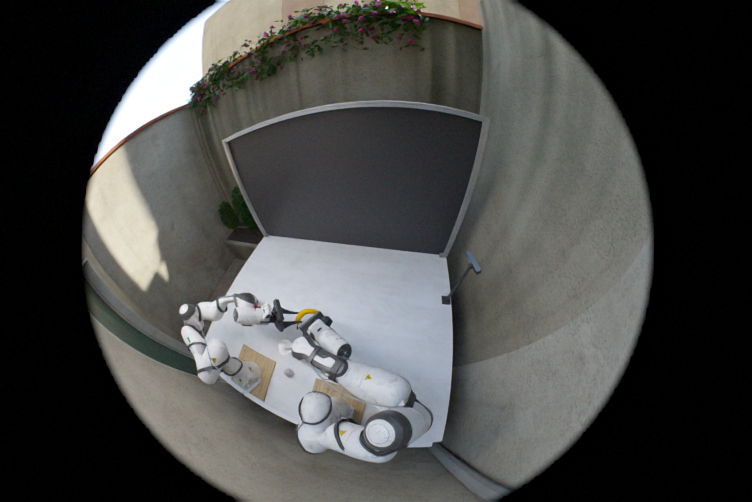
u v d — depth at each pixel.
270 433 0.455
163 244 0.988
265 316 0.647
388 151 0.775
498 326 0.624
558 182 0.297
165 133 0.583
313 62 0.710
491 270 0.814
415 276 1.126
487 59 0.407
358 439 0.208
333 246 1.357
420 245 1.218
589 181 0.144
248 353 0.724
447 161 0.739
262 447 0.272
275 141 0.797
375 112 0.633
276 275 1.165
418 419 0.209
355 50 0.630
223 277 2.107
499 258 0.743
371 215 1.107
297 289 1.082
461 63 0.553
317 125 0.715
